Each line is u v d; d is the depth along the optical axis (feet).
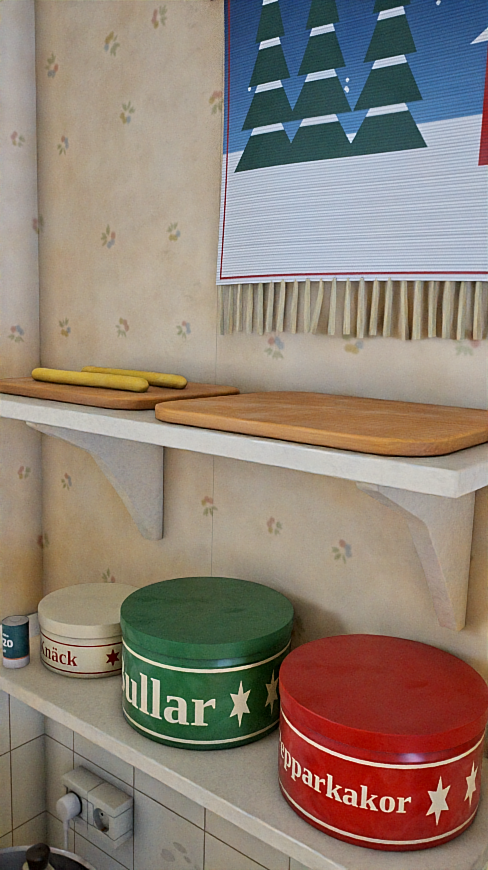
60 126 3.700
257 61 2.842
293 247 2.823
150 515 3.450
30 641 3.389
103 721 2.739
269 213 2.872
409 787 2.068
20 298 3.869
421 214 2.513
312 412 2.227
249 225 2.940
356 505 2.842
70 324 3.813
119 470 3.263
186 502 3.419
